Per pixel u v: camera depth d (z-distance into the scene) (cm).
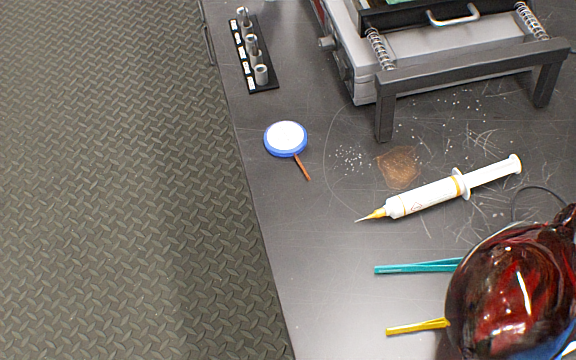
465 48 63.3
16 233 149.1
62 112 170.8
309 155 63.6
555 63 60.5
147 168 158.4
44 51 185.7
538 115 65.3
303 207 60.2
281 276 56.2
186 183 155.2
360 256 57.0
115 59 181.5
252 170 62.9
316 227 58.9
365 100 65.9
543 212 58.5
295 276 56.1
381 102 59.2
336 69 70.2
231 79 70.1
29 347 132.1
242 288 138.6
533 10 74.2
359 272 56.1
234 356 129.7
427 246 57.2
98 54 183.3
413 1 61.4
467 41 63.3
